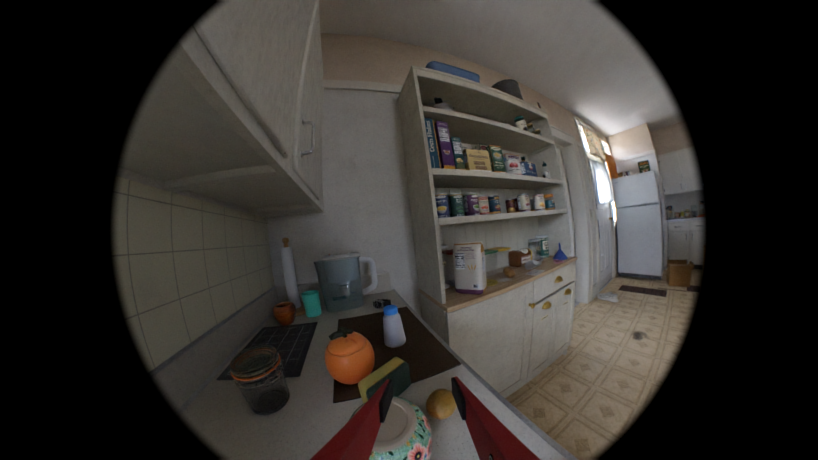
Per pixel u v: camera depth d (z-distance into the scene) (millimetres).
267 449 137
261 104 171
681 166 1424
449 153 846
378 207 971
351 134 938
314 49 445
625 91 1234
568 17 685
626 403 488
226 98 115
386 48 1033
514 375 863
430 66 820
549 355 976
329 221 887
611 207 2186
